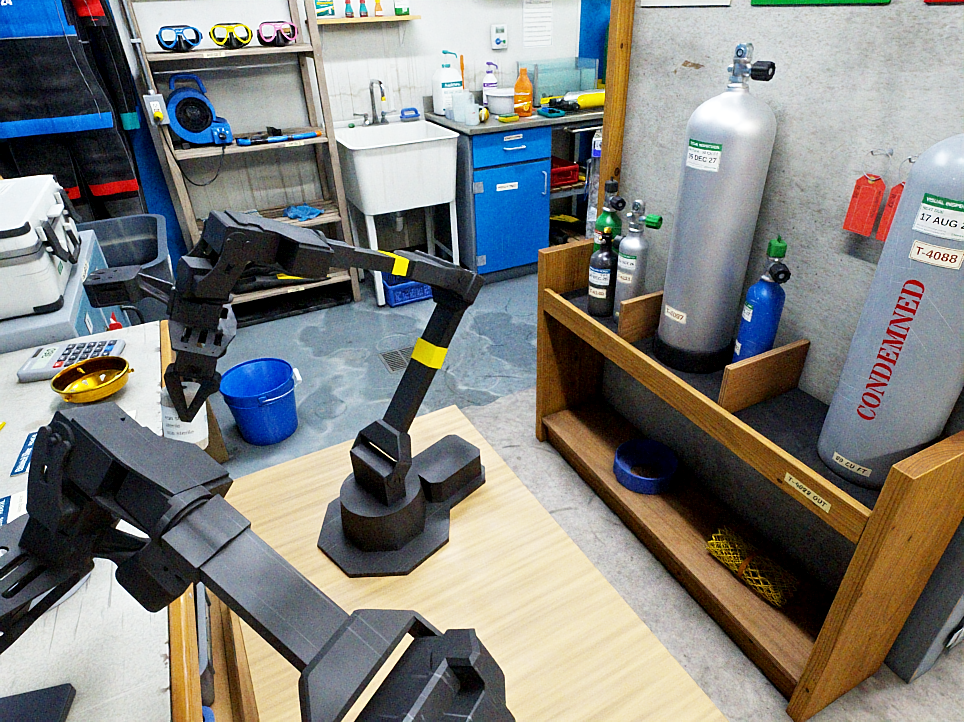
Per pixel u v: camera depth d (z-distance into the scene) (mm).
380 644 387
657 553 1752
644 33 1584
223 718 920
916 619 1355
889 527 1010
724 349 1481
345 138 3188
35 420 905
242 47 2772
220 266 583
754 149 1217
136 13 2655
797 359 1375
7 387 988
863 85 1118
